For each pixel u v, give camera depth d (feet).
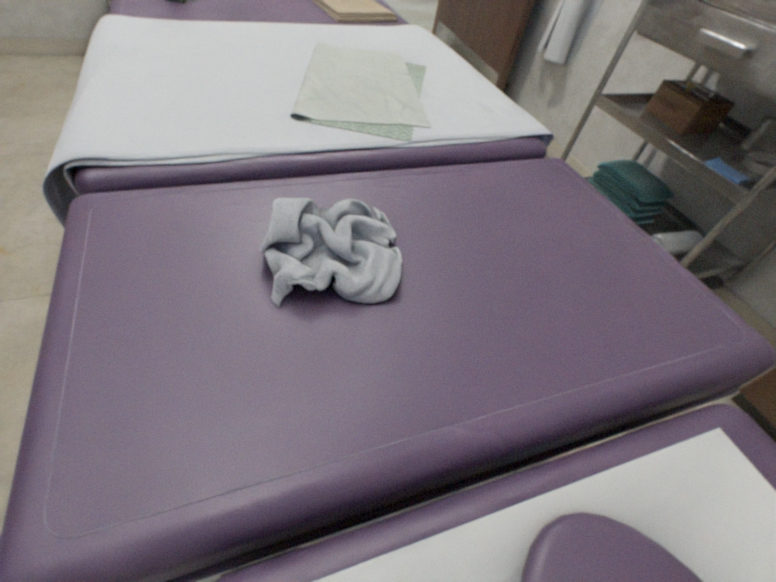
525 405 1.099
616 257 1.580
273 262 1.242
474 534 0.873
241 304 1.209
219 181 1.693
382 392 1.073
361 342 1.171
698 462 1.047
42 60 6.967
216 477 0.888
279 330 1.164
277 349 1.122
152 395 0.993
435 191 1.733
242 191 1.572
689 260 3.701
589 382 1.174
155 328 1.119
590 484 0.975
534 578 0.795
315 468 0.926
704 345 1.326
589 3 5.689
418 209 1.632
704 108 3.876
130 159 1.592
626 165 4.784
